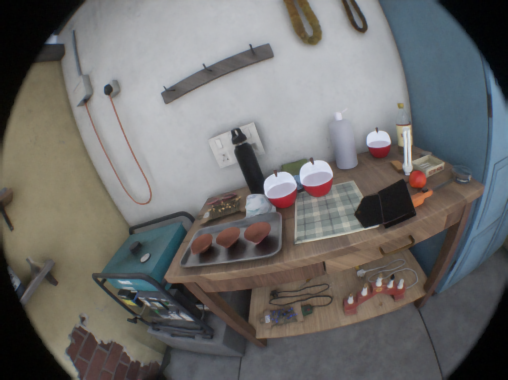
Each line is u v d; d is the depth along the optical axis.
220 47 0.576
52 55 0.373
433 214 0.317
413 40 0.367
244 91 0.667
